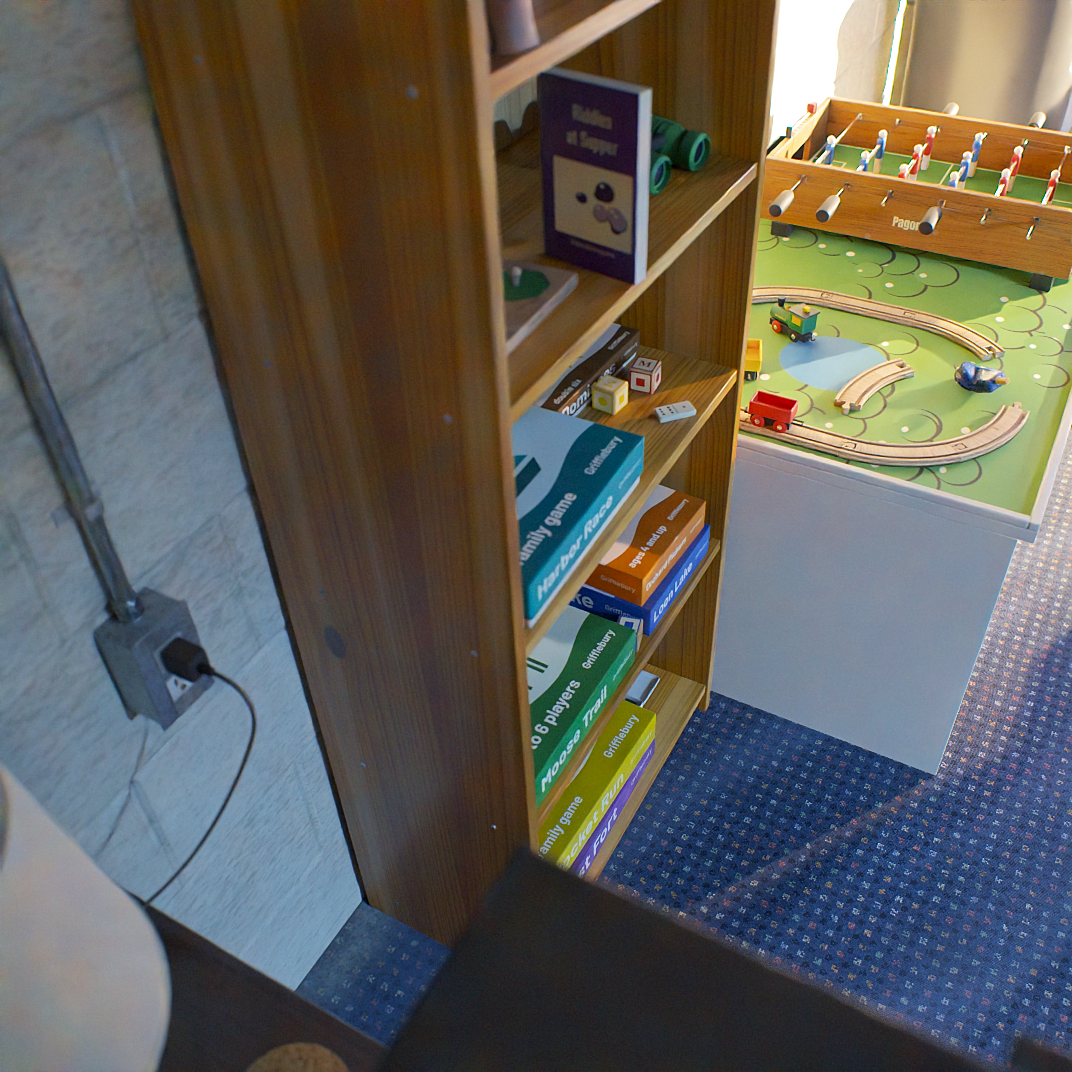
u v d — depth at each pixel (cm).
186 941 94.5
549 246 104.5
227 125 79.1
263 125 77.3
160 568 100.2
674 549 146.0
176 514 99.6
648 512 149.4
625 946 42.3
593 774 154.3
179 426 96.5
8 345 78.3
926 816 167.4
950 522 143.0
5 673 87.2
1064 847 162.1
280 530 109.0
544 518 108.4
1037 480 145.2
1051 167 204.3
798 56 221.7
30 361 77.8
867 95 283.9
